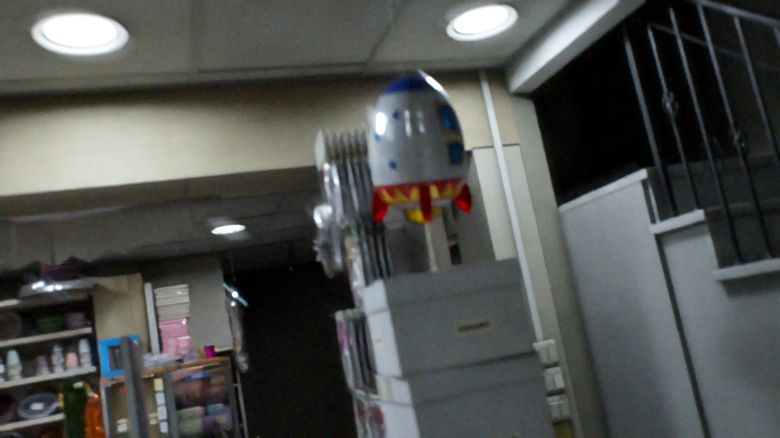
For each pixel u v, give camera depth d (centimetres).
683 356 207.9
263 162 232.6
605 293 240.8
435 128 164.9
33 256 235.1
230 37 202.4
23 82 205.4
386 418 158.2
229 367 479.8
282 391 712.7
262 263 692.0
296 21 200.1
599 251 241.2
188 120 228.0
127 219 246.7
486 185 256.1
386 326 144.3
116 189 223.0
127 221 246.5
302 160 236.9
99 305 500.3
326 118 242.8
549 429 143.1
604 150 379.2
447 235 304.9
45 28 179.2
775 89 276.7
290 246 568.1
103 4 172.1
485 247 257.9
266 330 721.0
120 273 532.6
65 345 518.8
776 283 175.5
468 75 264.0
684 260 205.4
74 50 191.7
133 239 245.8
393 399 148.9
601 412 250.4
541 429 142.6
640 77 217.7
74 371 485.1
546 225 260.1
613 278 235.5
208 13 186.2
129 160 219.6
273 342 720.6
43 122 214.3
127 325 503.0
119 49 196.6
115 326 500.5
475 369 141.2
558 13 226.7
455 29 225.3
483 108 262.8
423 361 138.7
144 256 530.9
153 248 505.2
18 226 235.6
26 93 212.8
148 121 224.1
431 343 139.7
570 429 245.3
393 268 205.7
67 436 471.9
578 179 411.5
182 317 515.0
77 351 510.8
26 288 463.9
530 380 144.2
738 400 192.1
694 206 202.2
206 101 231.2
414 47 233.4
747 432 190.5
